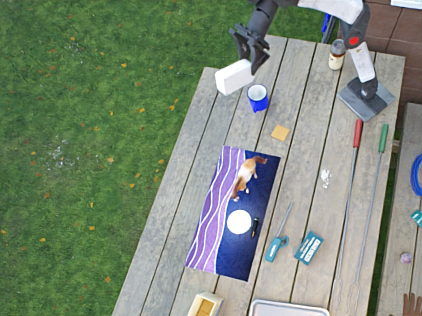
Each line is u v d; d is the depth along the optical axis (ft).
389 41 4.041
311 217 3.333
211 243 3.285
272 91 3.848
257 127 3.673
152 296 4.129
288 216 3.346
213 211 3.386
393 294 4.026
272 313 3.057
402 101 5.278
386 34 3.924
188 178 4.602
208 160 4.675
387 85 3.778
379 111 3.577
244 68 2.433
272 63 3.934
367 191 3.395
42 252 5.743
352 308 3.053
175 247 4.309
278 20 7.221
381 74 3.827
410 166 4.529
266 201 3.397
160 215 4.452
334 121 3.659
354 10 2.266
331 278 3.143
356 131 3.522
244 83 2.567
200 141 4.787
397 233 4.253
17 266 5.687
